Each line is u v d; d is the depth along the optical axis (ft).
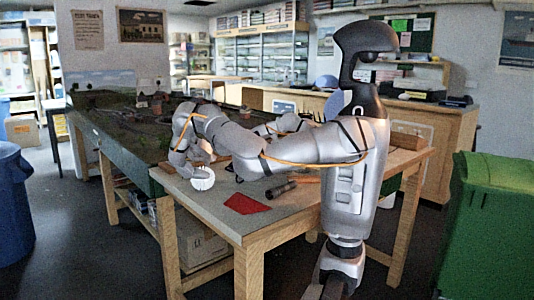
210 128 1.839
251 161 1.630
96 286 5.357
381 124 1.912
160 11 10.840
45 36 18.198
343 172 2.076
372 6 13.603
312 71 18.389
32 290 5.092
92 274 5.672
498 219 3.850
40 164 11.813
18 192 5.841
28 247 6.119
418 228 7.452
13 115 17.612
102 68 10.054
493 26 10.720
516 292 3.894
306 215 2.724
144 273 5.790
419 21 12.954
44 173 10.848
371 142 1.826
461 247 4.201
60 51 9.075
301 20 17.523
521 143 10.732
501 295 4.023
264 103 13.206
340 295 2.240
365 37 1.880
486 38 11.027
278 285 5.547
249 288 2.581
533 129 10.301
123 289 5.331
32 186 9.656
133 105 8.875
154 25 10.834
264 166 1.633
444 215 8.074
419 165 4.681
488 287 4.107
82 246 6.554
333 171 2.073
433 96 8.337
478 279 4.164
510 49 10.419
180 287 4.667
